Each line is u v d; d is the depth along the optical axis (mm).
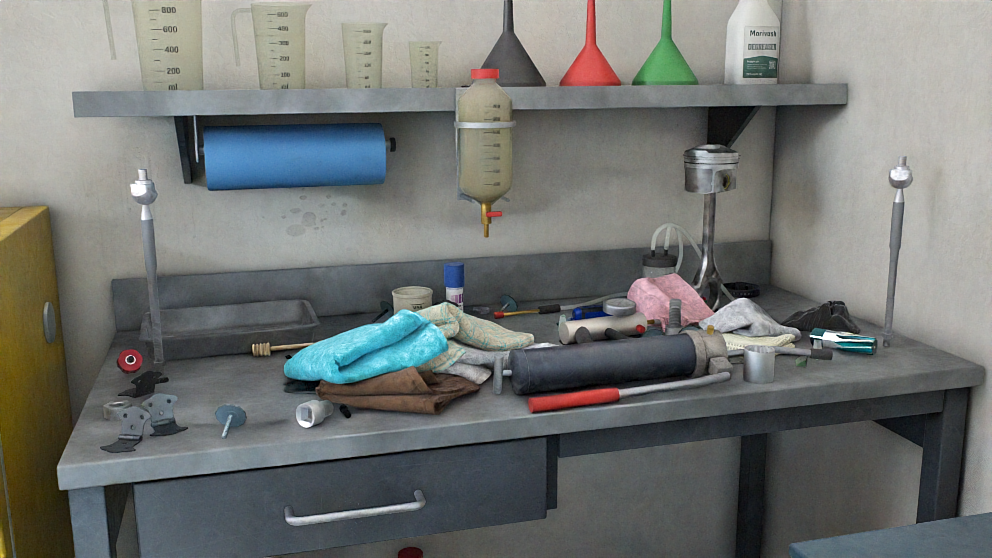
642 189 1820
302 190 1644
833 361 1402
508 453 1198
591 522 1942
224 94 1362
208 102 1358
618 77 1760
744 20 1659
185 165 1513
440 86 1672
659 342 1298
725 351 1311
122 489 1258
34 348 1361
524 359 1241
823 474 1792
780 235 1882
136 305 1592
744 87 1586
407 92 1433
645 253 1832
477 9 1662
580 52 1611
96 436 1129
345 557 1808
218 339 1434
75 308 1581
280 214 1642
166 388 1301
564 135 1754
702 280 1635
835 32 1670
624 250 1819
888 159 1556
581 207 1793
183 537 1104
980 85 1355
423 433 1154
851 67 1633
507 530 1893
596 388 1289
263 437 1122
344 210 1671
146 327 1468
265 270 1644
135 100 1331
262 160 1455
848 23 1633
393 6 1622
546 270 1783
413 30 1639
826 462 1780
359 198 1674
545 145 1748
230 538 1120
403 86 1655
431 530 1190
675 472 1973
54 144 1521
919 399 1384
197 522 1105
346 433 1133
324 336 1555
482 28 1672
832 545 831
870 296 1623
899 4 1507
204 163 1590
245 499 1115
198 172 1590
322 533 1151
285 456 1112
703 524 2020
